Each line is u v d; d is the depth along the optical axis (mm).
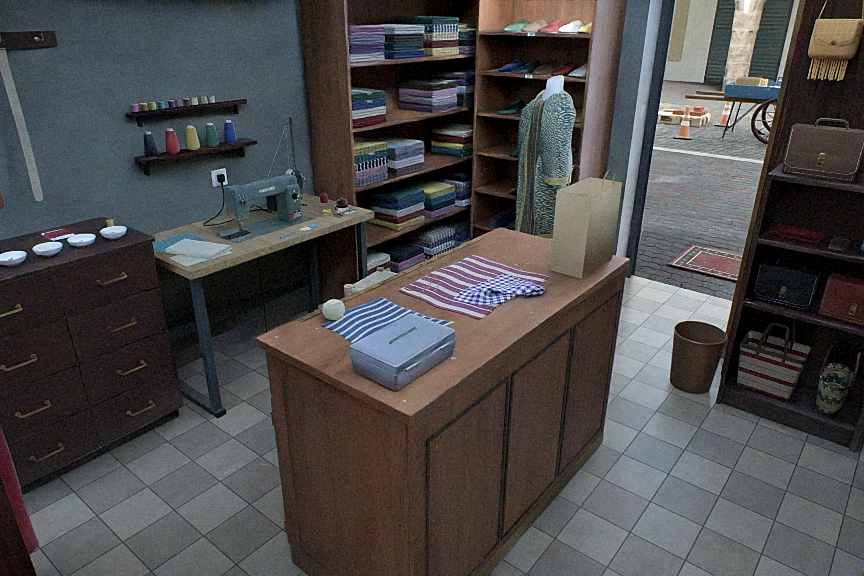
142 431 2761
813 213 2716
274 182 3008
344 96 3303
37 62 2423
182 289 3185
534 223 3570
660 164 7707
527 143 3465
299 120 3491
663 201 6200
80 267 2317
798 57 2582
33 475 2380
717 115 11399
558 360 2065
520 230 3670
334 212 3300
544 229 3538
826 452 2667
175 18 2799
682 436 2764
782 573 2091
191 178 3064
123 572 2087
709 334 3131
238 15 3036
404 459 1524
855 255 2462
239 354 3413
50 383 2341
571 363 2161
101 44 2587
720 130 9955
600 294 2226
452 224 4631
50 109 2501
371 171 3597
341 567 1915
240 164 3263
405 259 4069
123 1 2610
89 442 2525
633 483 2488
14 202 2486
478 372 1647
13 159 2444
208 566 2110
